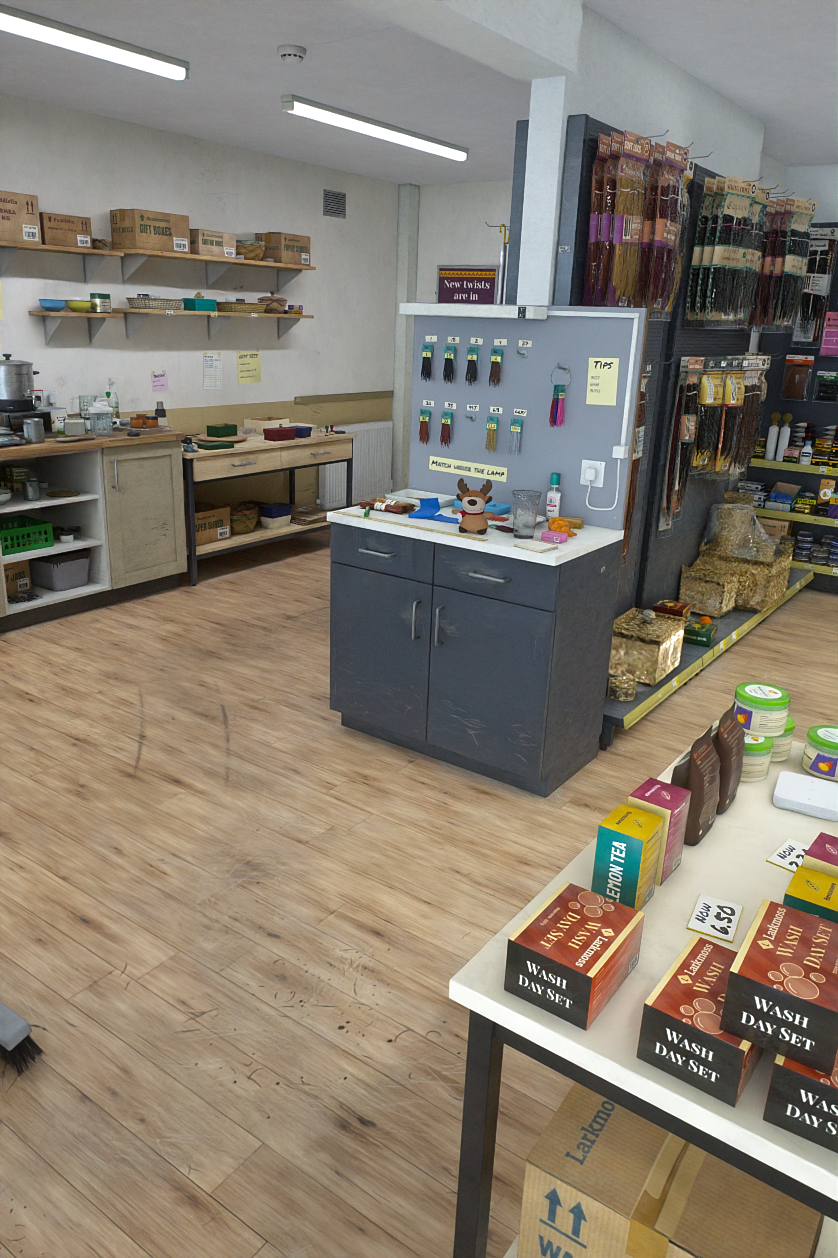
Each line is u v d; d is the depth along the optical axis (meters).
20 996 2.091
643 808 1.301
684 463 4.083
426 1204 1.636
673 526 4.370
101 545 4.719
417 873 2.611
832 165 5.365
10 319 4.626
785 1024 0.905
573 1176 1.180
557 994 1.051
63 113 4.616
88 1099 1.826
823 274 5.377
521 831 2.847
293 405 6.414
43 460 4.835
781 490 5.780
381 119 4.611
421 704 3.180
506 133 4.836
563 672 2.937
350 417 6.941
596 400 3.014
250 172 5.659
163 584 5.133
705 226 3.771
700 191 3.747
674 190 3.128
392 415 7.351
